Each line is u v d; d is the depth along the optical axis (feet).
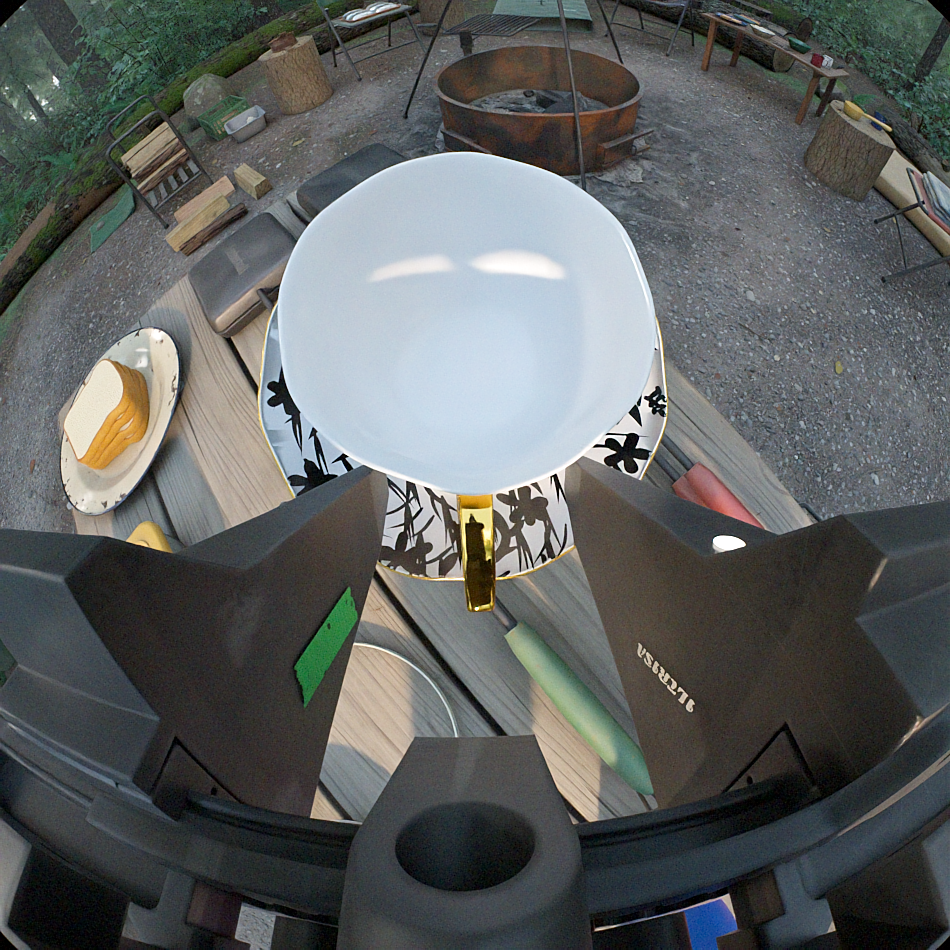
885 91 5.747
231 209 4.943
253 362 1.372
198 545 0.175
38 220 5.665
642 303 0.266
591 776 0.930
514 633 0.895
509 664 1.036
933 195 2.470
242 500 1.235
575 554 1.093
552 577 1.084
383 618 1.099
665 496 0.221
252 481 1.248
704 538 0.168
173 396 1.312
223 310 1.286
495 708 1.008
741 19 4.230
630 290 0.273
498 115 3.873
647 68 5.636
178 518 1.247
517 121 3.888
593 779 0.927
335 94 6.172
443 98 4.029
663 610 0.186
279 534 0.188
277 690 0.170
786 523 1.041
